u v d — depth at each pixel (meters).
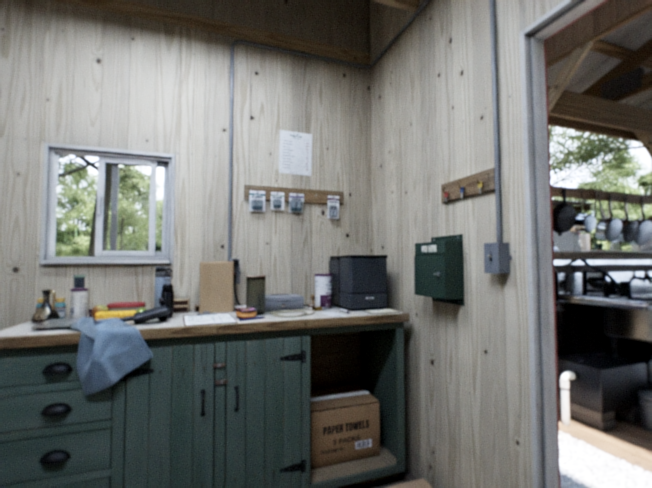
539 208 1.271
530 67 1.308
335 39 2.447
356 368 2.364
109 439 1.426
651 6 2.040
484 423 1.462
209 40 2.157
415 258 1.778
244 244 2.169
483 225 1.486
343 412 1.903
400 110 2.133
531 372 1.255
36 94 1.842
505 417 1.361
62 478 1.366
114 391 1.440
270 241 2.225
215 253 2.109
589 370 2.521
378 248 2.376
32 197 1.815
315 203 2.339
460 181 1.596
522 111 1.308
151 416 1.482
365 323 1.804
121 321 1.527
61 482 1.364
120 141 1.966
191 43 2.120
